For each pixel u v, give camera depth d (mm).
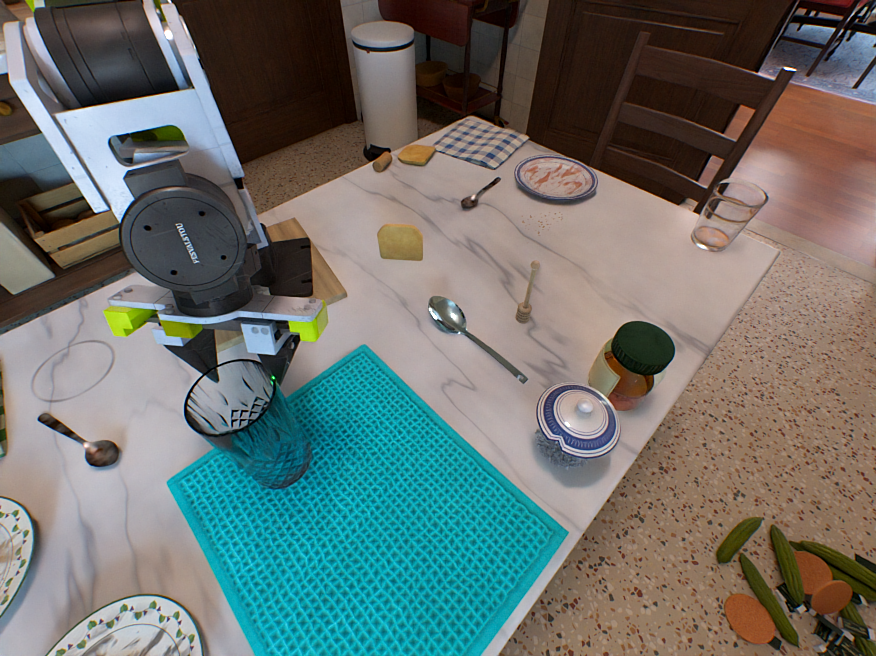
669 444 1272
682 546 1091
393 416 490
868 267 1790
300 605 370
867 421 1325
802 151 2434
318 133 2515
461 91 2292
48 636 358
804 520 1134
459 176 831
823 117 2723
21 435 475
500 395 512
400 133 2219
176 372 530
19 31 201
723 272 656
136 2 219
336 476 444
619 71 1785
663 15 1594
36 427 481
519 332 576
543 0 2046
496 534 409
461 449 464
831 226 1975
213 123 226
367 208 760
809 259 1823
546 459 460
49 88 210
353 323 584
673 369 538
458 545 402
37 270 1436
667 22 1602
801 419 1328
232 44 1942
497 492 434
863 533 1114
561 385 437
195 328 312
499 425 486
